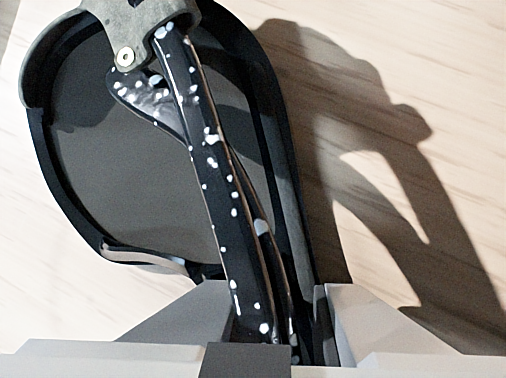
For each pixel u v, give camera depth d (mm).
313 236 109
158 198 114
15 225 126
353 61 110
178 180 113
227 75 108
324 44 112
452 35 106
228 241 74
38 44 103
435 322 102
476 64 104
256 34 116
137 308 117
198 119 78
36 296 123
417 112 106
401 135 107
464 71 105
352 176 108
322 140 110
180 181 113
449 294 102
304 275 102
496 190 102
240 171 84
